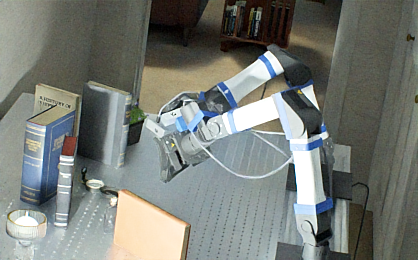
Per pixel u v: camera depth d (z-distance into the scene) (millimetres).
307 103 3019
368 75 5577
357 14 5466
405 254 3992
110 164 3588
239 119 3098
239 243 3229
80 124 3600
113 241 3141
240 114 3093
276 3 7576
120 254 3079
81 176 3494
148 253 3046
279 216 3419
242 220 3363
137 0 5566
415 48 4959
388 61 5542
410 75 5035
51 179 3299
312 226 3020
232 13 7643
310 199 3015
